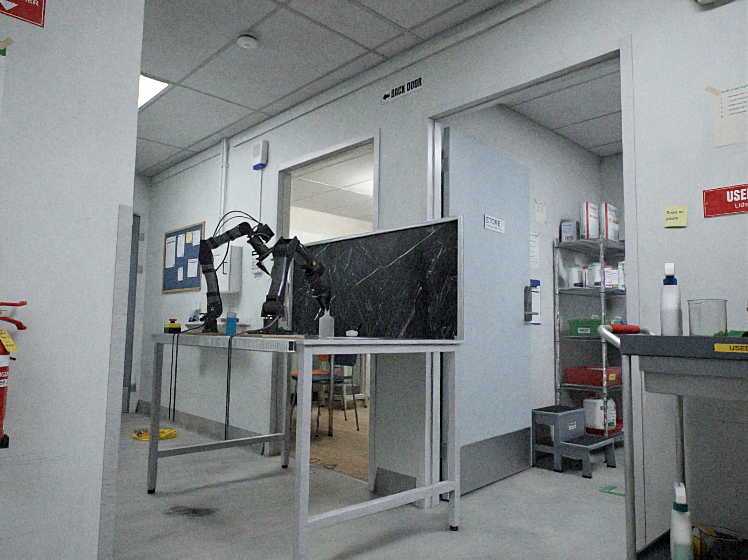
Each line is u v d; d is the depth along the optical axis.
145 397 5.423
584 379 3.941
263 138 4.136
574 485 3.173
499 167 3.425
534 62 2.454
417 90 2.975
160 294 5.345
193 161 4.963
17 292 1.595
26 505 1.582
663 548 1.667
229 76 3.420
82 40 1.758
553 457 3.876
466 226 3.090
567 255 4.315
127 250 1.817
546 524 2.519
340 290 3.216
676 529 1.472
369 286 3.026
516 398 3.448
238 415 4.095
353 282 3.132
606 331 1.623
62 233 1.686
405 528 2.436
